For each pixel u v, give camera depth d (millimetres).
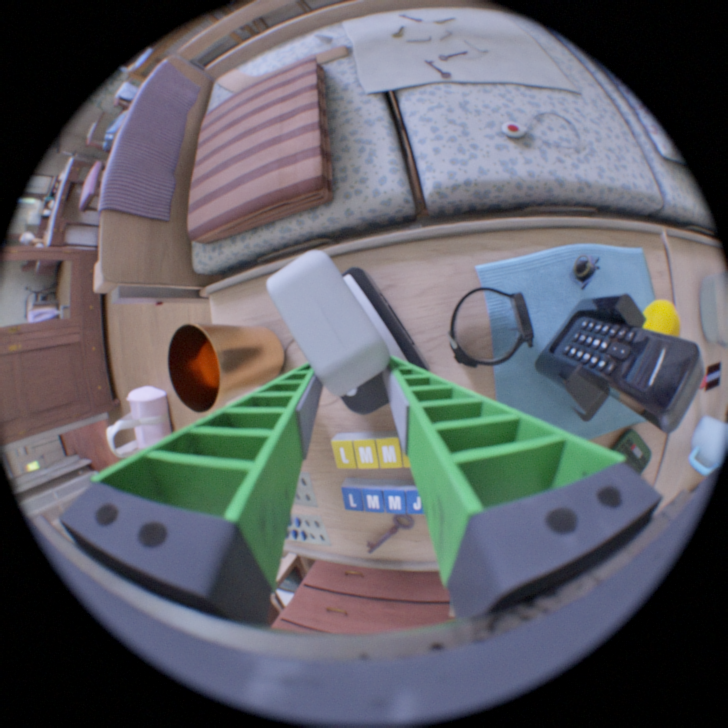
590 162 315
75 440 2988
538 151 352
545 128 332
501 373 237
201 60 1077
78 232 1523
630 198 306
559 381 163
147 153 418
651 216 346
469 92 362
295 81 389
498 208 490
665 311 136
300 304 95
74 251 1245
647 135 207
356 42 390
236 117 438
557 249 204
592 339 159
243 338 229
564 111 300
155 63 783
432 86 380
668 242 149
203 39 309
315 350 94
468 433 53
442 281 245
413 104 405
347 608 784
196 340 236
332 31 398
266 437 52
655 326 145
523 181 379
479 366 245
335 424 295
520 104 333
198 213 496
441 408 65
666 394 72
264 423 65
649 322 153
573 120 298
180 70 389
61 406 1147
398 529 285
